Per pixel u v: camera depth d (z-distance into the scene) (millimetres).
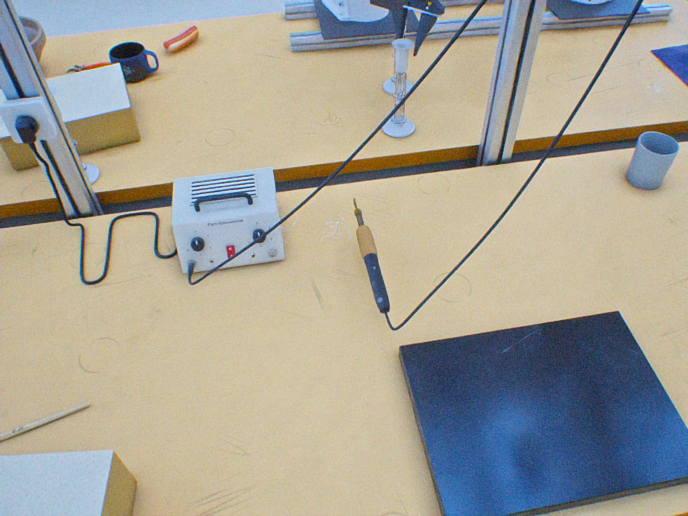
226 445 909
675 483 841
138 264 1167
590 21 1790
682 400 944
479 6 698
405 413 941
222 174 1182
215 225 1101
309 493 857
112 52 1609
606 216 1235
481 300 1091
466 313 1072
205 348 1031
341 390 971
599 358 967
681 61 1629
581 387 932
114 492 773
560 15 1754
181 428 929
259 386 978
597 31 1780
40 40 1567
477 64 1656
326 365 1003
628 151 1381
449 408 912
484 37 1761
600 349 979
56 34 3438
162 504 849
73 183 1204
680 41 1736
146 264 1167
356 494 855
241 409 950
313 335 1045
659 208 1249
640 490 833
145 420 939
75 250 1196
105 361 1016
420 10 1254
